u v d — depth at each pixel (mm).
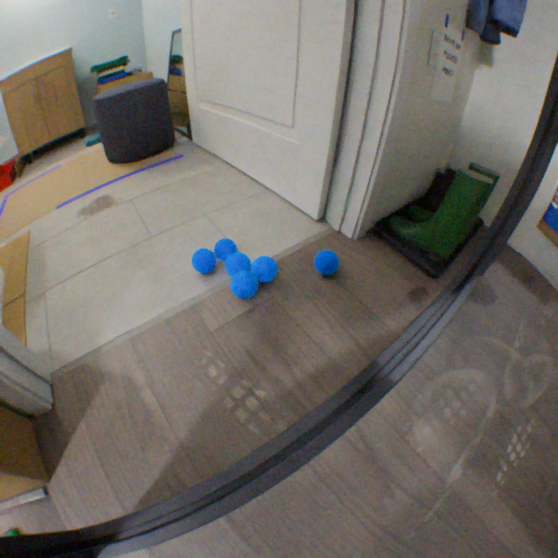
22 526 210
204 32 759
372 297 667
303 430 266
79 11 987
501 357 529
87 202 973
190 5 699
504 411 428
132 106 994
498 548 187
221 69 823
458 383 498
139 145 1154
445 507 312
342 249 785
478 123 742
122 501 335
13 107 1008
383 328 605
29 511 246
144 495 352
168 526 185
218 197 961
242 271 649
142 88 968
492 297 667
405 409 472
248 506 358
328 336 593
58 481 326
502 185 782
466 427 425
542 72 347
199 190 997
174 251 768
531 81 414
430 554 242
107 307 628
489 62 524
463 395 477
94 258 747
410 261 760
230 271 668
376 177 641
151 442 425
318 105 605
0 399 324
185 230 832
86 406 454
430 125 665
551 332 558
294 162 800
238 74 772
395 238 819
